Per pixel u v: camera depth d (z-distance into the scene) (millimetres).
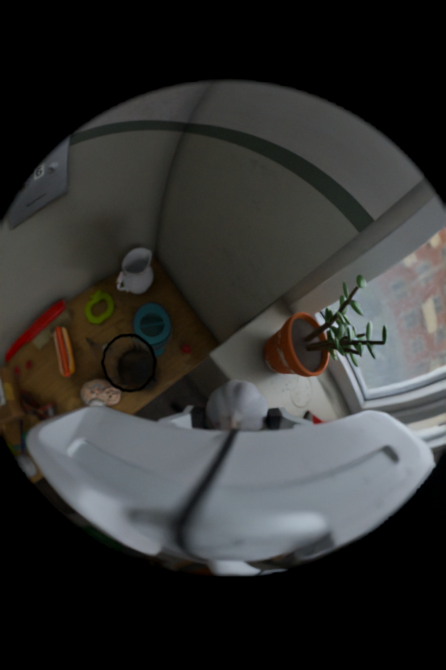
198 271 325
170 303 410
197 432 68
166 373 345
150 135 88
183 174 187
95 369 273
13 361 120
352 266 204
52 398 183
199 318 439
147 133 80
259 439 62
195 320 422
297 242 155
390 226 110
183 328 401
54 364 216
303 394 294
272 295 227
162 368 345
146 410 902
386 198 50
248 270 233
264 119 54
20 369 135
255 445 58
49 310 203
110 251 293
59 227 123
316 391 312
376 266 167
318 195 103
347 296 148
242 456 50
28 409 99
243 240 206
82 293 306
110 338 313
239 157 119
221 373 257
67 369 212
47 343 218
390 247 129
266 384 268
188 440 60
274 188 128
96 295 319
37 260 119
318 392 314
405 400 181
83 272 267
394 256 130
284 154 88
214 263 277
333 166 67
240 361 265
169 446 54
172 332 386
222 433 69
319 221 121
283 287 206
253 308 270
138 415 863
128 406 279
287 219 145
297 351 220
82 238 194
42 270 146
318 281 275
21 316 135
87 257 245
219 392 115
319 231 129
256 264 216
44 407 135
